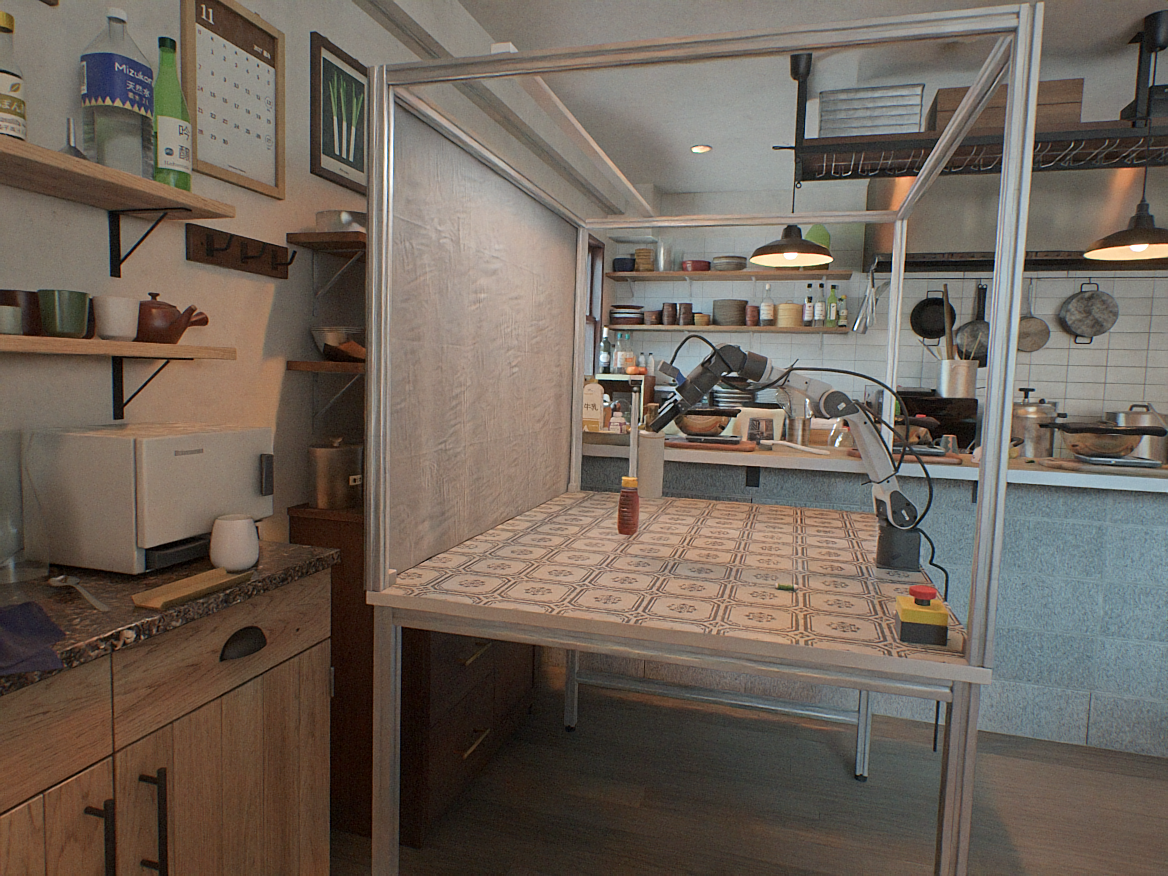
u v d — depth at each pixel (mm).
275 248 1853
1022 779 2379
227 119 1694
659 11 2517
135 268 1493
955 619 1283
